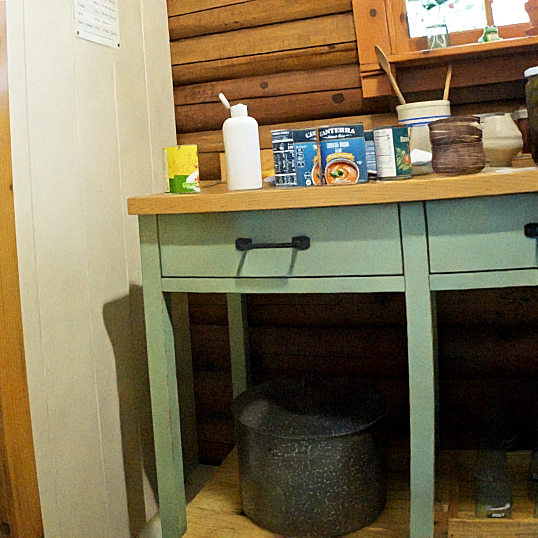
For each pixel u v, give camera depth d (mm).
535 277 926
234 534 1165
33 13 1268
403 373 1543
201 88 1868
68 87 1360
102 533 1244
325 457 1122
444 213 1002
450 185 973
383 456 1186
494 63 1479
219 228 1180
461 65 1516
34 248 1186
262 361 1710
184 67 1884
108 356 1375
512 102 1484
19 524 989
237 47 1813
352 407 1194
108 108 1513
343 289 1067
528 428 1390
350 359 1600
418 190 996
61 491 1140
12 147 1158
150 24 1794
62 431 1177
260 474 1182
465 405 1454
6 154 1115
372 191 1030
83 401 1260
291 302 1684
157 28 1836
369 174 1246
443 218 1002
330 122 1692
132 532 1358
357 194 1041
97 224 1405
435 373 1421
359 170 1085
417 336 1001
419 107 1407
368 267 1051
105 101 1504
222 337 1778
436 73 1543
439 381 1511
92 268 1362
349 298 1615
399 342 1553
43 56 1285
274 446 1161
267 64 1779
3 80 1131
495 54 1452
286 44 1747
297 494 1126
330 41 1692
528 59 1442
